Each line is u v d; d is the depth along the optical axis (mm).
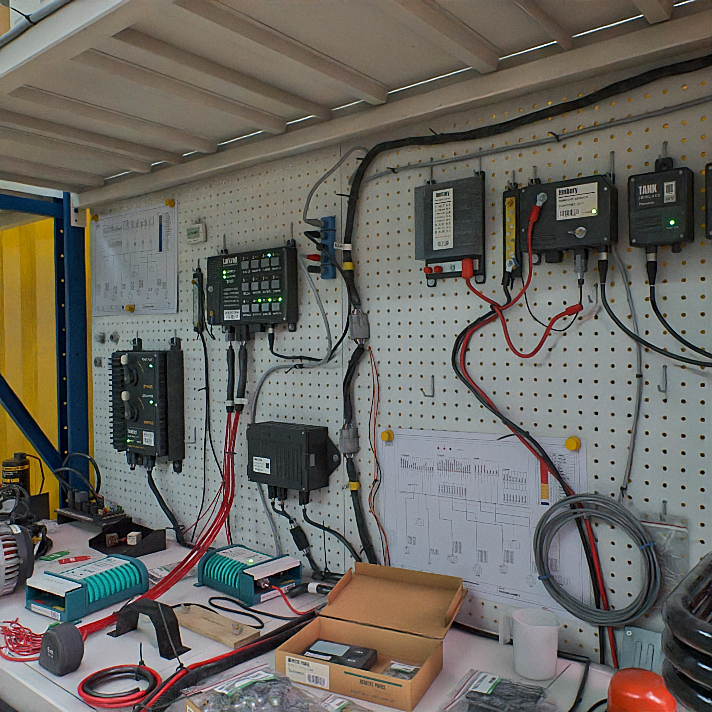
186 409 1719
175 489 1757
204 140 1522
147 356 1699
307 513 1452
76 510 1882
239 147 1503
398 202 1278
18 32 956
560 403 1084
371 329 1328
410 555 1278
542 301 1099
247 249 1555
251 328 1507
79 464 2005
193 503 1709
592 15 960
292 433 1376
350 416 1346
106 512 1762
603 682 991
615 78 1016
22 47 962
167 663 1063
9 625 1213
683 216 919
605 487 1041
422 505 1258
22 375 2586
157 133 1428
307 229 1432
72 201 1978
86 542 1717
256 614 1251
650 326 993
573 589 1074
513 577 1141
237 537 1603
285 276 1421
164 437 1690
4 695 1053
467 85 1132
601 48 988
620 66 995
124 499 1915
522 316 1122
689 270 957
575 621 1076
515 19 970
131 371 1734
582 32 1013
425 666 965
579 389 1063
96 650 1110
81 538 1753
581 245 1016
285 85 1211
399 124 1251
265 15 951
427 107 1183
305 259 1438
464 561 1202
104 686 993
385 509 1314
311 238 1310
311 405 1437
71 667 1027
